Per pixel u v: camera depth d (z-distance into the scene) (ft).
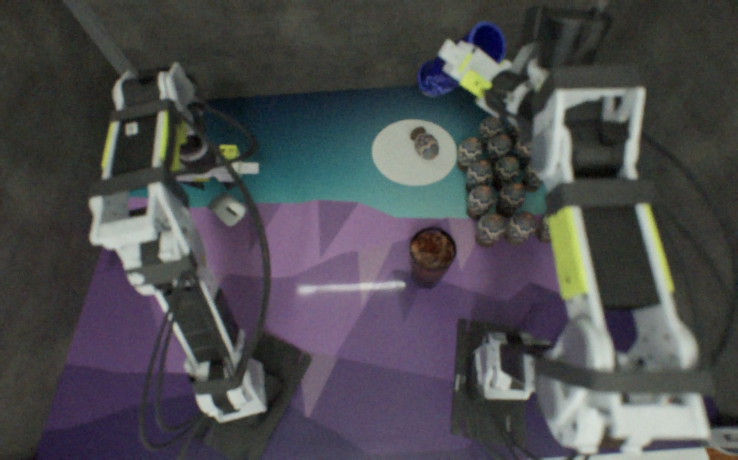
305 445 2.146
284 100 3.515
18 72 2.228
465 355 2.324
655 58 2.446
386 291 2.576
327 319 2.496
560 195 1.083
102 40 2.871
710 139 2.094
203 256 1.572
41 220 2.315
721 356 0.904
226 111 3.470
